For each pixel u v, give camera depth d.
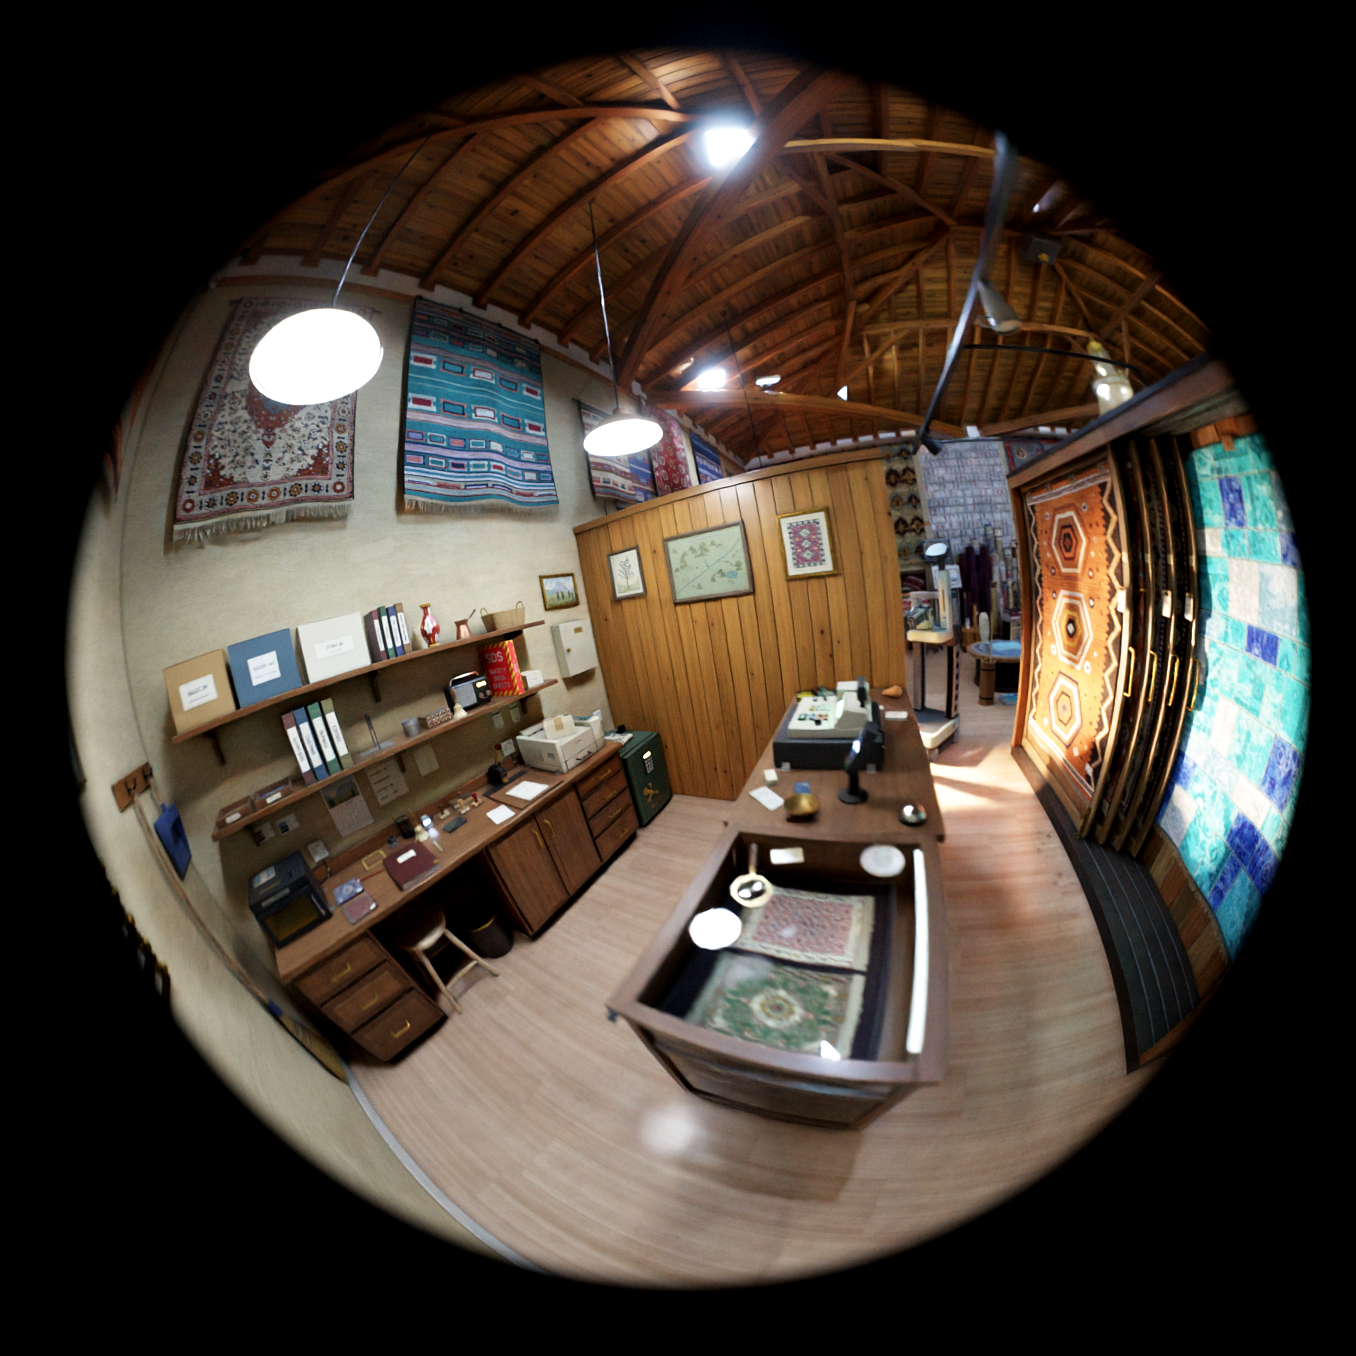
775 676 2.279
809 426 5.805
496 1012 1.044
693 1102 0.668
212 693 0.533
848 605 1.958
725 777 2.660
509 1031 0.953
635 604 2.605
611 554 2.560
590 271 1.752
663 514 2.315
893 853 0.769
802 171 0.885
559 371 2.405
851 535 1.841
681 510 2.252
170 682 0.351
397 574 1.469
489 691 1.819
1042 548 1.605
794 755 1.321
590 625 2.834
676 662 2.581
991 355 2.931
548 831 1.693
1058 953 0.687
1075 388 2.516
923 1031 0.321
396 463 1.374
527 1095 0.649
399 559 1.472
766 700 2.350
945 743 2.549
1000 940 0.935
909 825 0.855
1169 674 0.629
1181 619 0.557
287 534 0.907
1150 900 0.475
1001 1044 0.487
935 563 5.601
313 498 0.964
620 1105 0.657
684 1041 0.425
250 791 0.721
